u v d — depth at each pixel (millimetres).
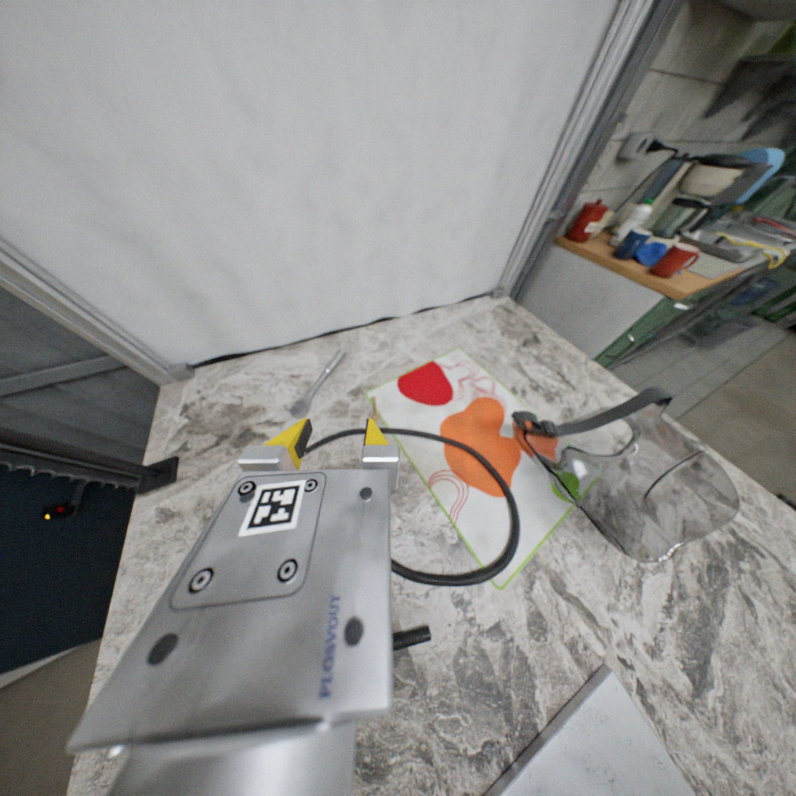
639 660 319
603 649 324
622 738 269
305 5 300
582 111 520
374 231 559
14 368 523
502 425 542
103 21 253
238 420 523
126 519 978
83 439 744
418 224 578
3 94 267
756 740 282
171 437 490
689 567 388
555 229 974
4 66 255
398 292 720
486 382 625
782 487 1250
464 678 302
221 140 349
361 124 405
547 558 387
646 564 388
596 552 396
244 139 360
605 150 834
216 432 502
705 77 793
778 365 1893
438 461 481
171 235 411
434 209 576
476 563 379
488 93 446
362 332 739
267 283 534
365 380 614
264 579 73
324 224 503
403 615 336
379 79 377
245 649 60
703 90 829
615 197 1054
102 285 423
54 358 549
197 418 521
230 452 476
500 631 331
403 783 254
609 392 627
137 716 51
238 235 444
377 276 660
